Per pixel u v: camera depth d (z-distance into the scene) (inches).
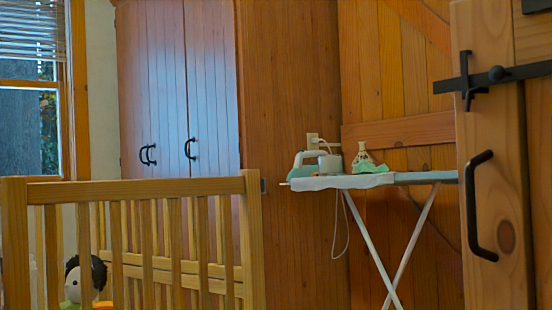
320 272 133.75
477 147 38.20
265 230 126.86
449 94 115.68
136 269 88.40
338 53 139.19
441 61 116.89
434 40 117.24
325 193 135.44
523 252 35.95
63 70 167.71
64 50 163.08
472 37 38.32
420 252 121.40
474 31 38.20
